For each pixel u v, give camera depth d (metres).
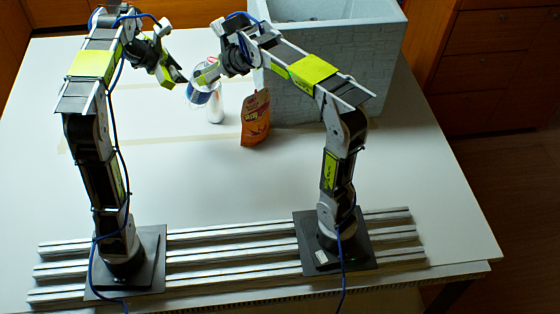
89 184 0.882
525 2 1.804
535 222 2.173
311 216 1.139
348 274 1.094
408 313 1.628
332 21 1.151
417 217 1.207
